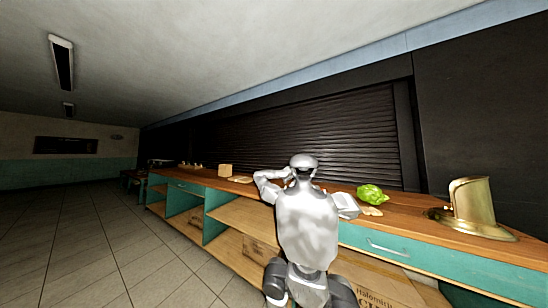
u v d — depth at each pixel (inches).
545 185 23.87
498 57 27.80
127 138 169.70
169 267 37.10
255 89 66.41
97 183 139.35
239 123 76.95
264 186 18.16
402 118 37.28
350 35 38.02
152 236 50.88
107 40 39.74
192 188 47.99
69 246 45.42
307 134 53.66
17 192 107.49
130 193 104.95
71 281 33.05
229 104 77.04
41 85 66.25
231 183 42.64
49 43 38.40
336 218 13.21
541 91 24.86
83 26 35.35
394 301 20.79
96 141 146.37
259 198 30.08
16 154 108.94
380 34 37.70
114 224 59.42
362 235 19.74
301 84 52.63
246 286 31.83
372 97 42.35
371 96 42.81
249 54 45.37
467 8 30.71
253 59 47.79
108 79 60.82
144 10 31.38
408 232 16.70
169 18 33.24
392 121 39.48
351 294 14.09
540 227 23.79
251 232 32.48
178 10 31.37
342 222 21.30
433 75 32.78
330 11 31.58
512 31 27.14
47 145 120.71
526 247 13.75
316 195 14.37
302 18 33.23
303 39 39.37
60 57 43.73
